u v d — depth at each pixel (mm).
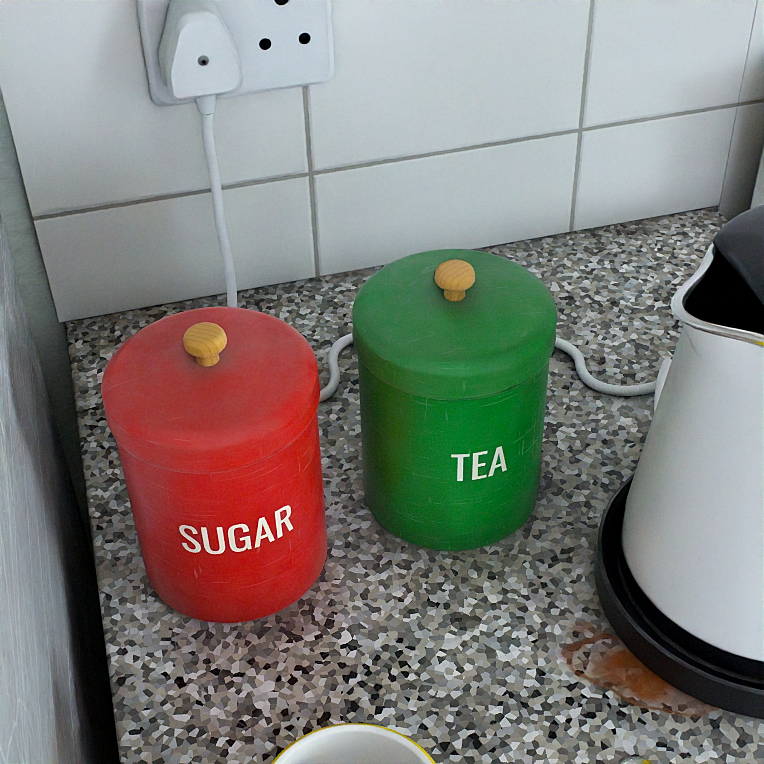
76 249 854
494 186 912
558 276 918
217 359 625
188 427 596
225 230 828
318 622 685
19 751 442
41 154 802
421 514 703
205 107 775
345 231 903
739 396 549
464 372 628
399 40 817
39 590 594
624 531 675
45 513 692
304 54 795
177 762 622
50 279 863
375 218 903
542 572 708
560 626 679
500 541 726
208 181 847
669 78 892
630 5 845
